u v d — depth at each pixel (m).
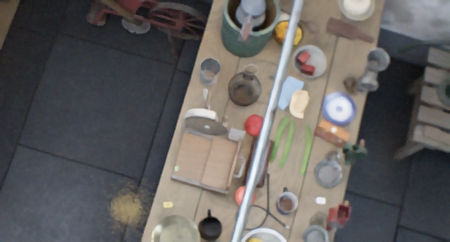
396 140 4.225
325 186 3.354
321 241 3.309
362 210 4.119
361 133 4.238
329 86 3.507
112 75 4.348
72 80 4.342
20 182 4.185
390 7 3.876
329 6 3.618
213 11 3.615
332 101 3.478
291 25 0.633
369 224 4.097
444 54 3.891
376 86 3.310
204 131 3.389
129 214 4.129
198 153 3.391
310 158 3.414
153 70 4.353
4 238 4.102
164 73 4.348
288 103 3.465
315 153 3.420
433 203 4.122
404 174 4.170
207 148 3.397
